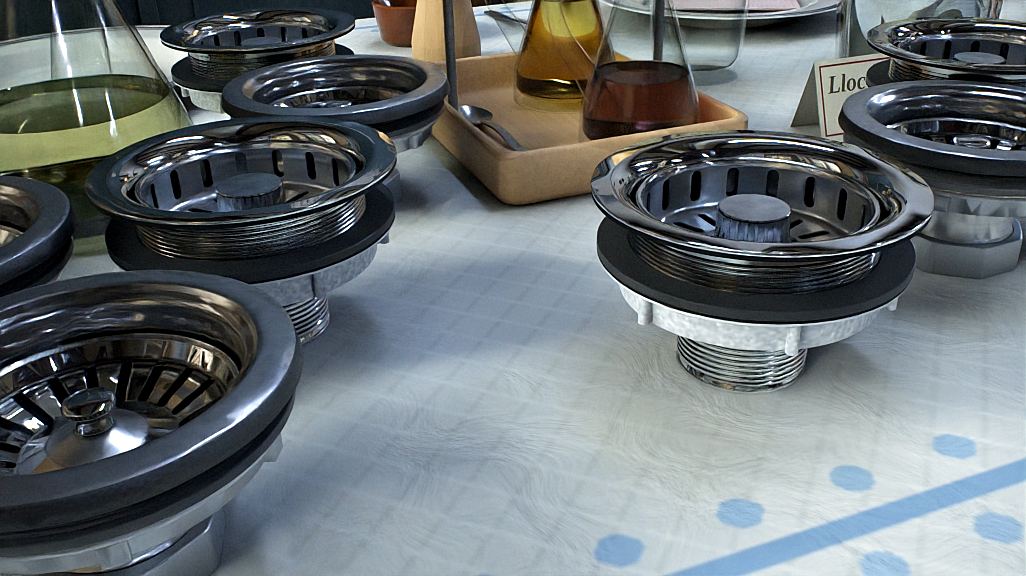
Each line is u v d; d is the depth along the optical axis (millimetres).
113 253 345
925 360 362
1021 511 286
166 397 288
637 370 361
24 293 287
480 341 383
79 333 288
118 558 221
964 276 419
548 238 468
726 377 344
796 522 285
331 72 526
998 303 399
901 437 320
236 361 278
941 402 337
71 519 205
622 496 298
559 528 286
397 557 277
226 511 296
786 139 372
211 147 398
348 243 347
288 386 245
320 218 345
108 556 220
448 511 294
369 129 396
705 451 316
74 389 281
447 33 548
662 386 351
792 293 304
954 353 366
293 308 375
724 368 342
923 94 451
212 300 283
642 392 348
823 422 329
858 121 409
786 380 347
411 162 568
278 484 307
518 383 355
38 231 328
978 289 410
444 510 294
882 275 314
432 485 305
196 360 286
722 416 334
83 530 213
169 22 1760
